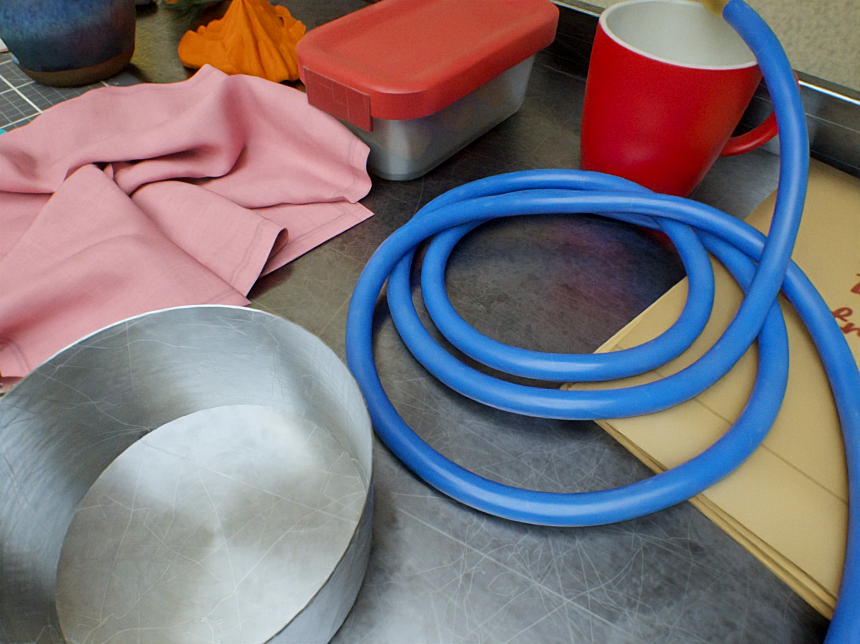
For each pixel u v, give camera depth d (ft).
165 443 0.741
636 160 1.019
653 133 0.965
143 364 0.680
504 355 0.785
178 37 1.551
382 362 0.847
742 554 0.674
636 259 1.006
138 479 0.708
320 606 0.480
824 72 1.156
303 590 0.629
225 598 0.621
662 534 0.688
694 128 0.945
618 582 0.651
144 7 1.686
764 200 1.063
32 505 0.609
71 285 0.836
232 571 0.640
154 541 0.658
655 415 0.751
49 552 0.627
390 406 0.758
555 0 1.358
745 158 1.227
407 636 0.610
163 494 0.696
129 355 0.661
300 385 0.718
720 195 1.136
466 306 0.923
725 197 1.133
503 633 0.614
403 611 0.626
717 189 1.149
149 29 1.583
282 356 0.690
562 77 1.444
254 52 1.342
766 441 0.729
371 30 1.108
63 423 0.636
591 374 0.756
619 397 0.721
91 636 0.591
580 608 0.632
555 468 0.742
